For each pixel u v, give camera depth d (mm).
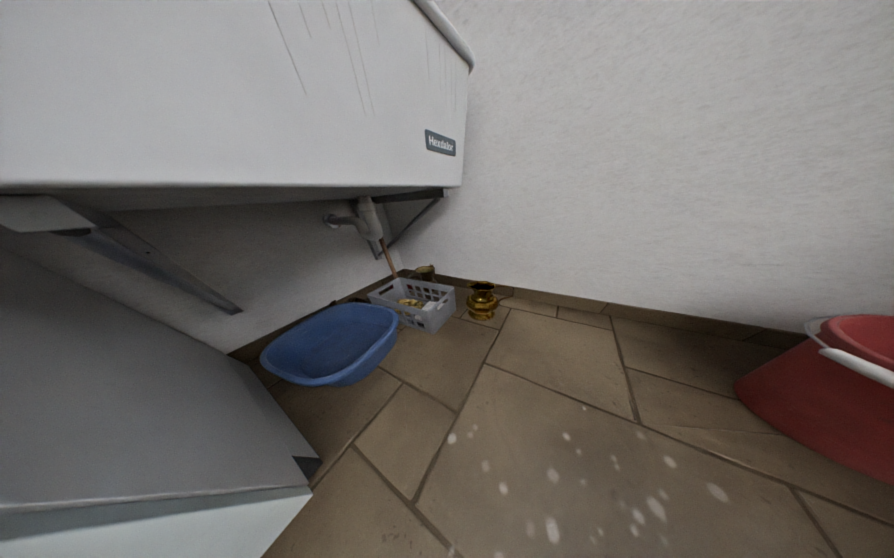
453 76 328
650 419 366
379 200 636
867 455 263
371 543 259
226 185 160
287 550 259
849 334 321
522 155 488
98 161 114
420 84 279
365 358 438
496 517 271
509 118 453
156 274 228
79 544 103
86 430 143
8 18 86
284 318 656
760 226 376
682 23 285
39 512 98
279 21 151
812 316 423
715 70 296
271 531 211
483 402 422
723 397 391
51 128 101
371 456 348
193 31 123
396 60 238
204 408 258
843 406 266
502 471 315
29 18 89
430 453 345
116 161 118
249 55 145
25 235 298
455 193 648
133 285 391
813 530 240
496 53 395
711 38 282
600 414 381
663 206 424
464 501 288
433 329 625
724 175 357
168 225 405
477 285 671
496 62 403
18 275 249
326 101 194
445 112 344
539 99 408
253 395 406
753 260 411
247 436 265
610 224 493
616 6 301
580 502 277
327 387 491
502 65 402
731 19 268
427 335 646
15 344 165
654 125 358
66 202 140
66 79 100
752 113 305
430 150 347
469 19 383
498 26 371
